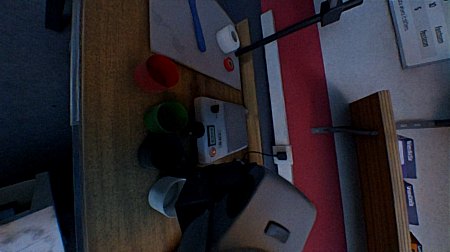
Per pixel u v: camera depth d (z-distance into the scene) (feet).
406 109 1.302
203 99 1.169
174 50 1.085
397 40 1.318
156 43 0.951
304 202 0.310
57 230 0.826
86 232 0.592
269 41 1.800
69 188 2.185
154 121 0.781
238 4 2.416
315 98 1.753
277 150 1.860
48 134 2.055
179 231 0.987
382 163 0.940
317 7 1.728
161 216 0.886
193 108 1.253
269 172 0.306
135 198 0.769
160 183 0.846
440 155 1.178
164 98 1.003
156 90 0.873
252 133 2.188
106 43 0.724
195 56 1.297
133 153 0.787
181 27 1.177
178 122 0.995
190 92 1.241
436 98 1.190
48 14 1.884
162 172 0.928
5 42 1.775
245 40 2.257
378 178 1.025
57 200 2.059
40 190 1.128
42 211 0.785
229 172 0.496
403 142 0.966
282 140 1.852
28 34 1.957
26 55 1.930
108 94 0.712
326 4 1.339
